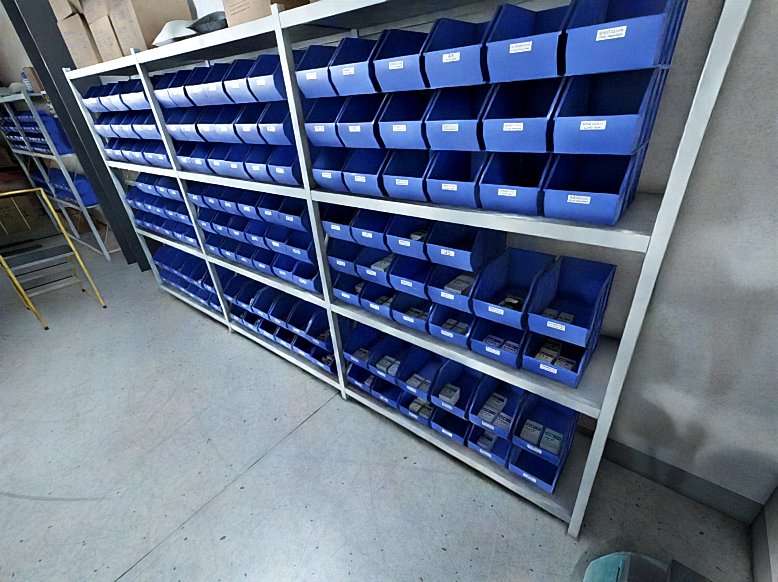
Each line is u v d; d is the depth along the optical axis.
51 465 2.197
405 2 1.342
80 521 1.884
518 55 1.028
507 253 1.641
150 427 2.396
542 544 1.641
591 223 1.114
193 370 2.883
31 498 2.020
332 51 1.680
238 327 3.176
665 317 1.517
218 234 2.958
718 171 1.238
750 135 1.162
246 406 2.499
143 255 4.701
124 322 3.621
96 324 3.622
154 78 2.519
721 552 1.587
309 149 1.905
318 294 2.222
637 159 1.127
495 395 1.949
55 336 3.475
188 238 3.072
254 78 1.736
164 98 2.355
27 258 3.482
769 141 1.144
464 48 1.109
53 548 1.781
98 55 2.875
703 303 1.417
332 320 2.171
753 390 1.439
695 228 1.337
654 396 1.681
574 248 1.624
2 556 1.772
